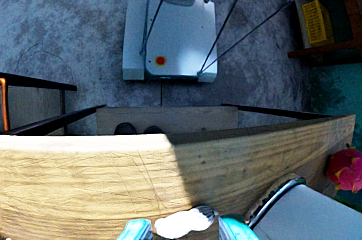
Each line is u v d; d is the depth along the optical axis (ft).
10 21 1.573
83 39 2.243
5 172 0.168
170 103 2.892
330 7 2.990
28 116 1.547
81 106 2.382
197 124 2.542
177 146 0.279
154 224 0.282
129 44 2.063
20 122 1.500
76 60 2.256
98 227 0.243
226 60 3.179
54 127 0.826
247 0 3.234
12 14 1.556
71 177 0.220
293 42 3.994
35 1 1.722
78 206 0.227
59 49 2.114
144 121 2.263
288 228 0.257
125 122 2.125
